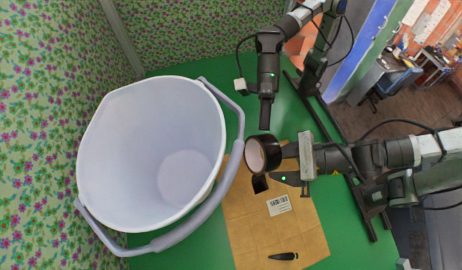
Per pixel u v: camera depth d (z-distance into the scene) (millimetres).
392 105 1839
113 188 255
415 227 445
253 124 580
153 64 755
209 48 777
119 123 316
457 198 339
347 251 327
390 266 269
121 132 323
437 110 1819
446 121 1655
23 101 149
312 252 339
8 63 114
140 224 184
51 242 146
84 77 332
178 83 314
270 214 408
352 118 1692
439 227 341
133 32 573
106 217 170
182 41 698
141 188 358
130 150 354
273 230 383
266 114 335
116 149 309
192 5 560
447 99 2066
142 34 598
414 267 357
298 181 284
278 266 328
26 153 147
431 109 1827
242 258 345
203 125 365
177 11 564
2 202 88
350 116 1710
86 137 233
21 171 132
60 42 236
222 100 291
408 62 1300
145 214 244
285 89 681
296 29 308
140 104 337
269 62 318
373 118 1692
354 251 323
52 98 219
